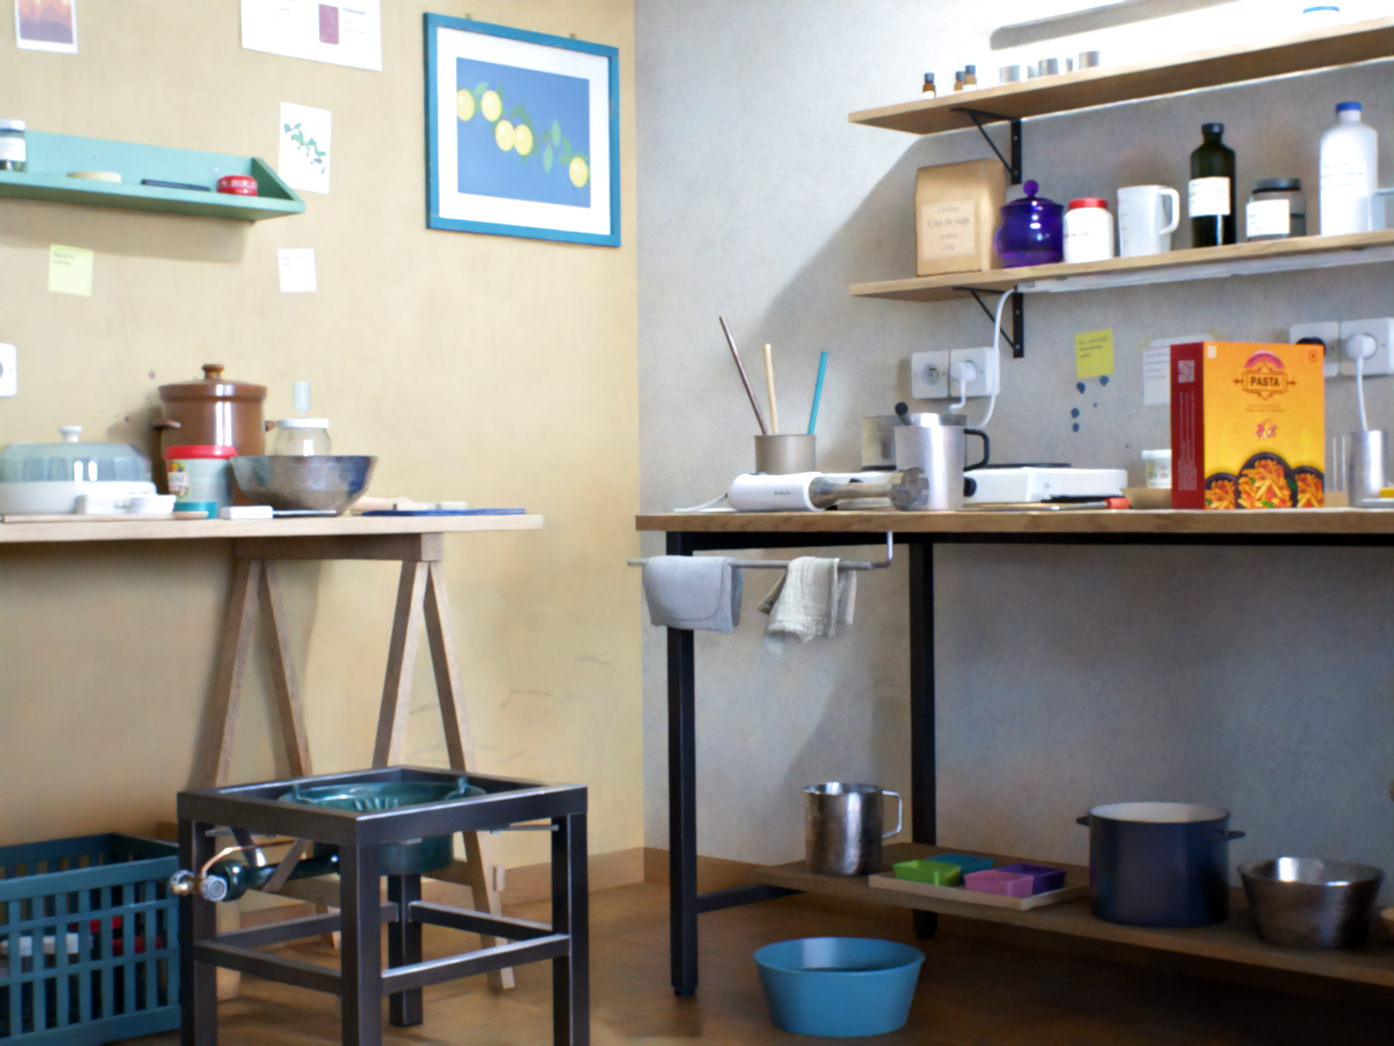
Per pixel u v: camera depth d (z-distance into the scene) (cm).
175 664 368.9
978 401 382.2
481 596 415.7
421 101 406.0
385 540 341.4
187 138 370.8
